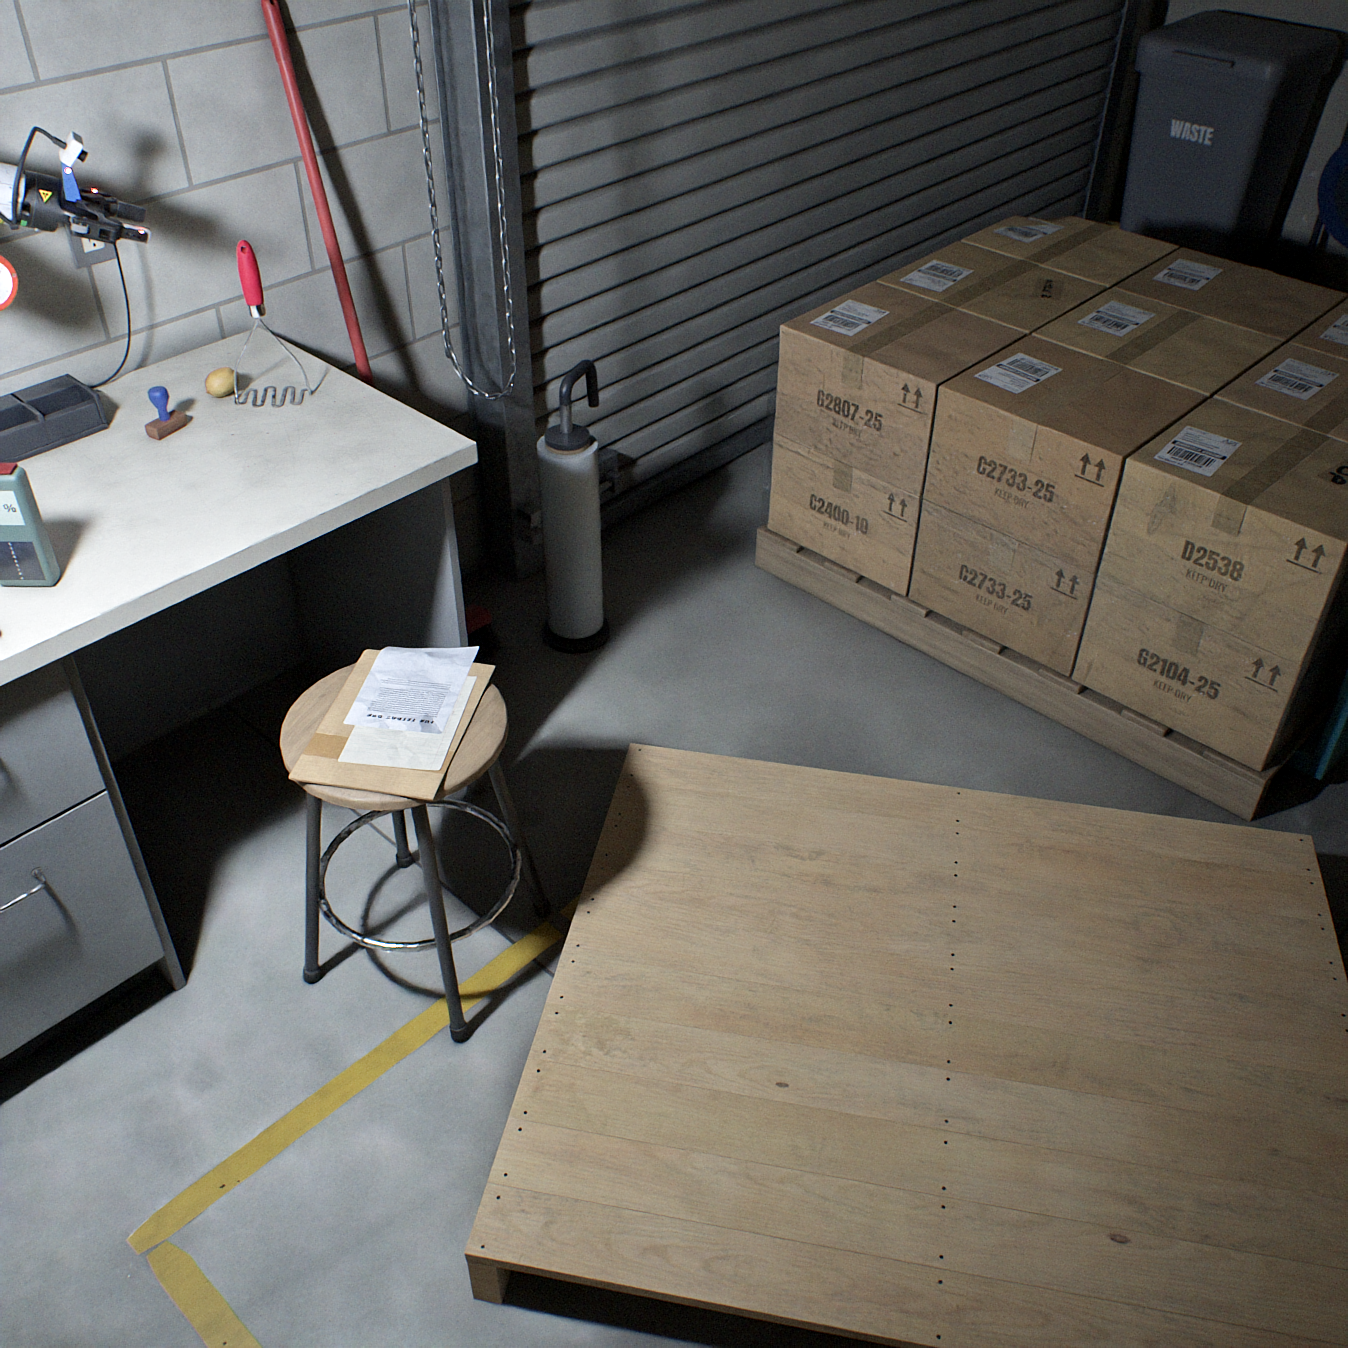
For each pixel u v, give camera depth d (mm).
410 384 2736
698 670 2844
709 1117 1871
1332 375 2596
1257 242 4201
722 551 3200
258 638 2702
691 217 3025
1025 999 2030
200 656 2615
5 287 1778
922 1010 2014
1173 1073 1928
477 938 2273
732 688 2797
